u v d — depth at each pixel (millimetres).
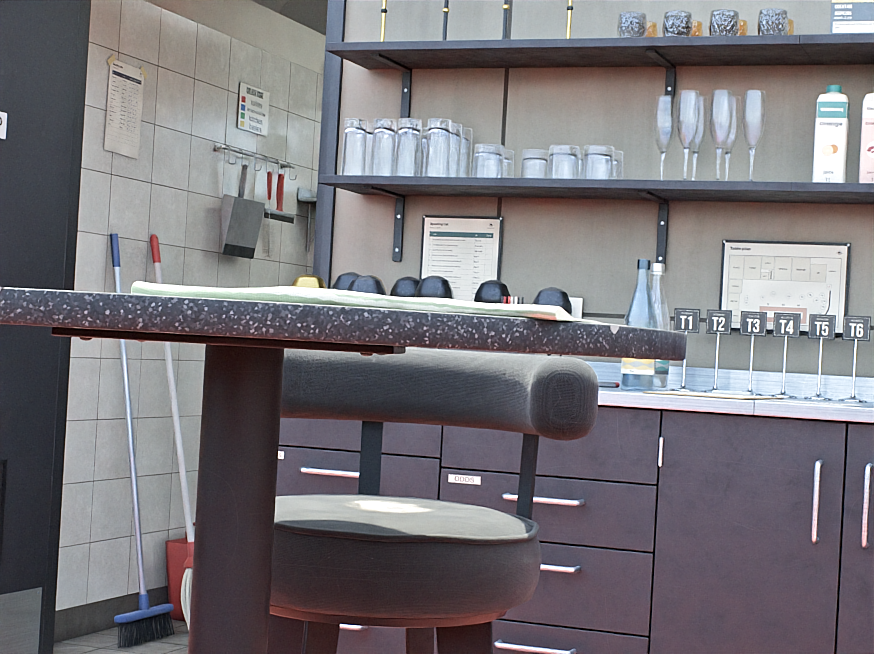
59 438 4813
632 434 3516
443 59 4202
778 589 3395
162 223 5619
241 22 6087
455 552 1887
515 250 4257
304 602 1878
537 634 3577
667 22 4133
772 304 4008
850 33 3767
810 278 3978
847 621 3343
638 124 4151
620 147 4165
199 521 1545
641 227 4139
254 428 1534
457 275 4304
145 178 5502
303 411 2218
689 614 3459
